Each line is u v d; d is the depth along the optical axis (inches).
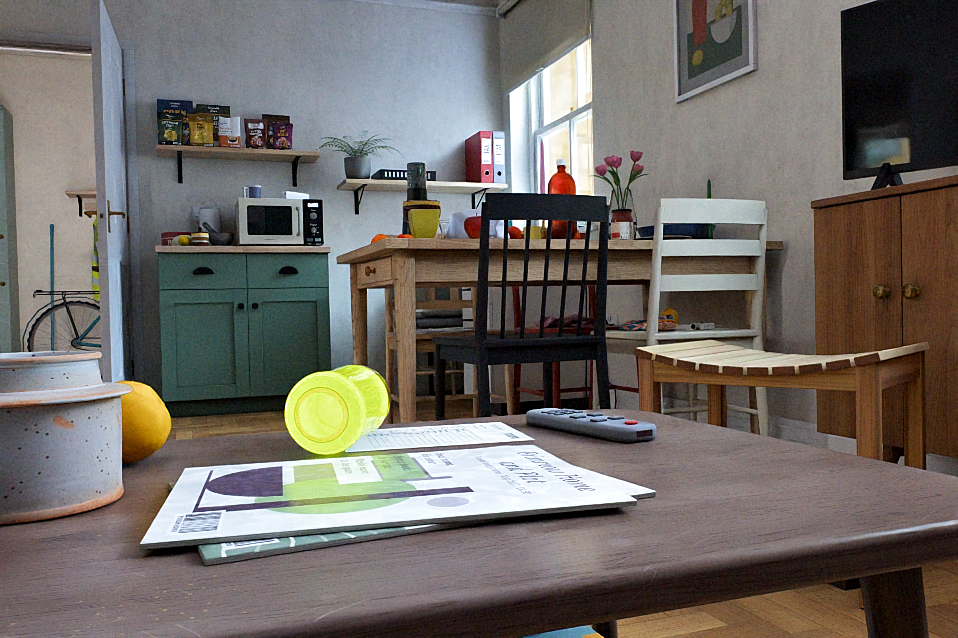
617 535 17.66
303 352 175.19
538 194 87.07
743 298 119.70
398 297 92.91
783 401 112.28
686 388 134.10
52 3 172.56
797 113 108.11
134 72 178.21
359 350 118.55
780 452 26.80
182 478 23.30
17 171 251.23
